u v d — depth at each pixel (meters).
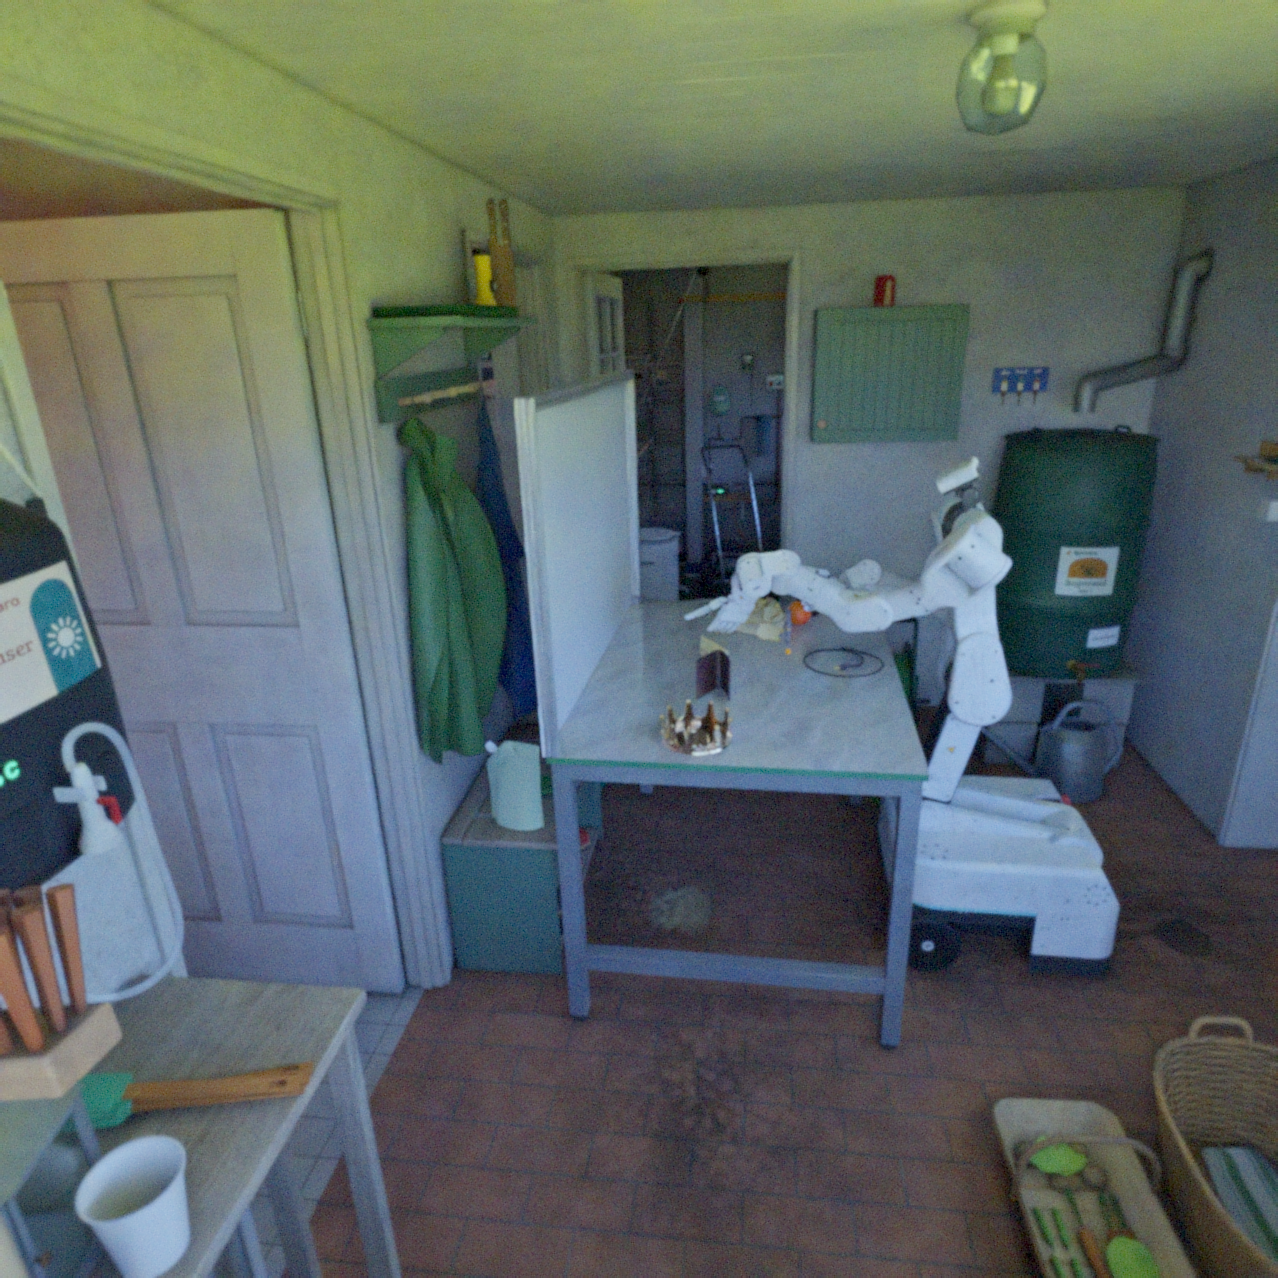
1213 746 3.066
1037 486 3.195
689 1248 1.739
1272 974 2.408
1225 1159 1.832
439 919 2.389
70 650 0.968
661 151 2.354
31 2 1.026
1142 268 3.410
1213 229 3.115
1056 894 2.285
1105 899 2.268
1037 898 2.297
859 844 3.067
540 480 1.831
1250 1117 1.896
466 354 2.573
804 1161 1.913
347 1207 1.843
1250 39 1.540
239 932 2.418
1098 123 2.178
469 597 2.265
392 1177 1.906
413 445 2.027
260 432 1.916
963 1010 2.316
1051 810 2.544
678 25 1.377
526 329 3.502
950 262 3.483
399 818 2.259
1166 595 3.430
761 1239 1.752
